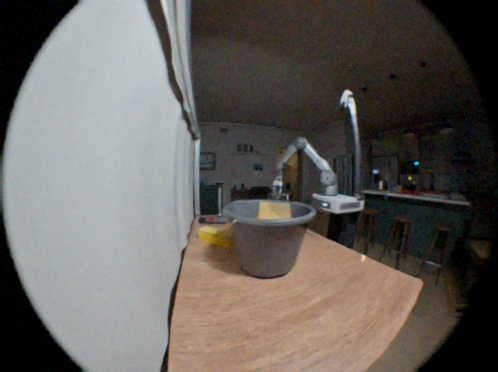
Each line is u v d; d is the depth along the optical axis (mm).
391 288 227
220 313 270
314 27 801
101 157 110
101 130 103
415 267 762
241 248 439
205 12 655
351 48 924
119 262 124
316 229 2793
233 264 524
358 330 148
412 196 1062
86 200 86
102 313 53
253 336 201
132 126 176
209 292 349
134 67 127
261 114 3458
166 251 359
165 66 247
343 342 133
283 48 1238
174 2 87
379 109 2100
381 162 2895
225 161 4095
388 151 2748
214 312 271
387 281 267
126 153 169
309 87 2061
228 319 252
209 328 214
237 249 464
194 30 880
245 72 1797
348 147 3217
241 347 168
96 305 51
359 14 390
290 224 362
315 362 106
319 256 553
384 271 324
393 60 731
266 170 4419
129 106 152
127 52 95
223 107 3036
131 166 190
